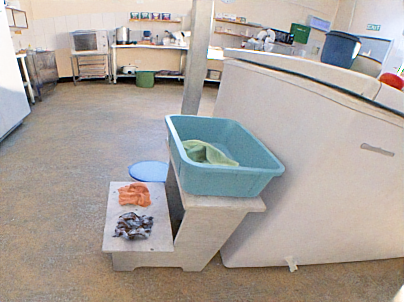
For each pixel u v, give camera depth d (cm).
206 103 255.1
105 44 279.7
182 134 66.4
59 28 279.8
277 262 79.5
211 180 44.5
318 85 28.3
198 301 78.8
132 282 86.0
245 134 53.8
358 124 25.8
